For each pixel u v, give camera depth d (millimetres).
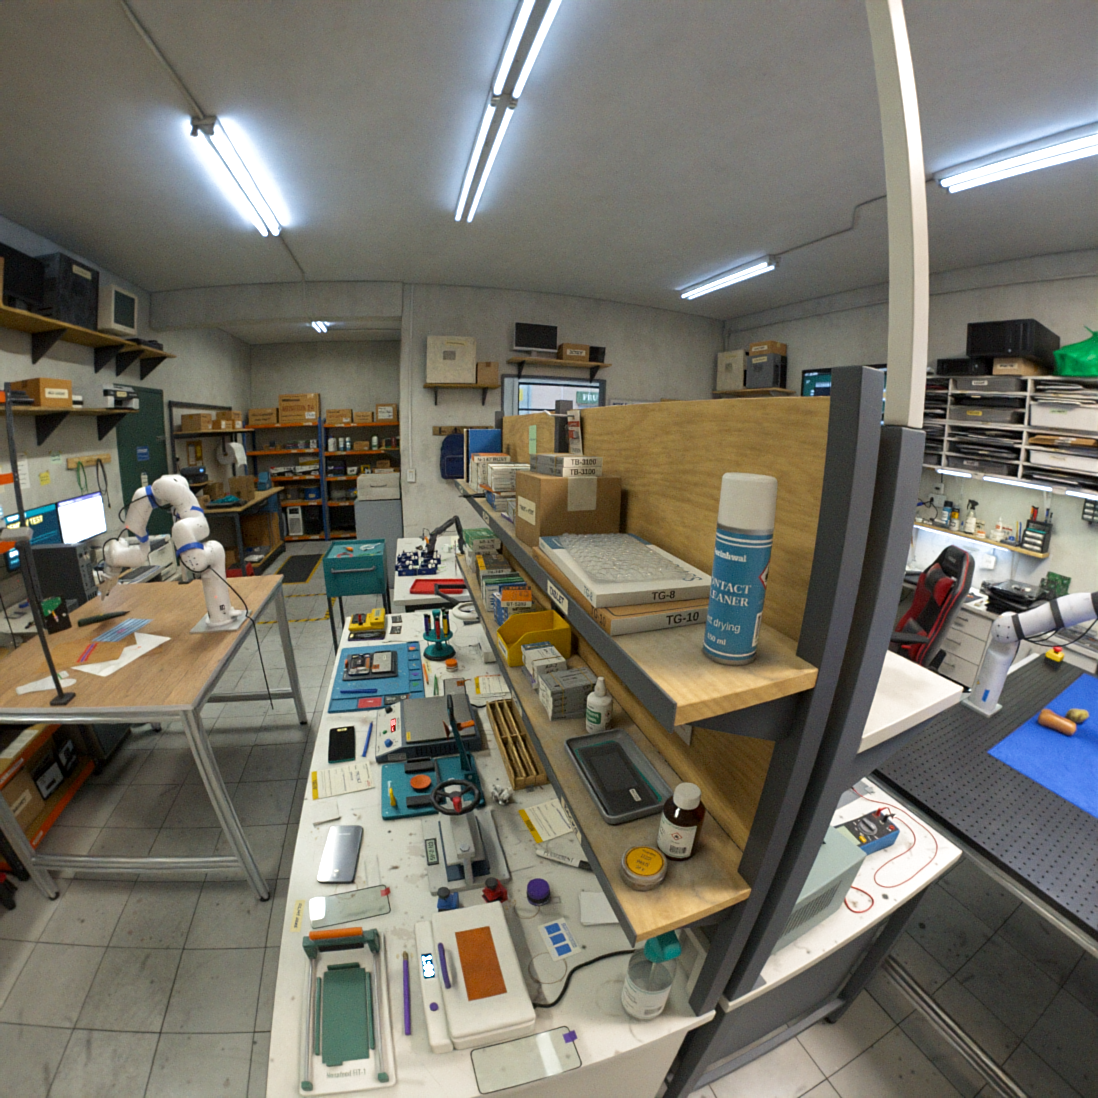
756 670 355
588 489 689
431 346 3848
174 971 914
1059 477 1813
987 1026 770
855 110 1238
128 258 2252
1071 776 866
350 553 2932
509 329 4241
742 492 333
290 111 1303
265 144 1484
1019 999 809
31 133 889
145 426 3168
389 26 964
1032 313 2002
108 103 928
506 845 853
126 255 2200
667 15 950
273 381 6032
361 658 1560
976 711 1236
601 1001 541
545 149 1793
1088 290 1651
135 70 838
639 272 3563
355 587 2800
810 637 363
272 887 1328
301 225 2383
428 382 3921
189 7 687
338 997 496
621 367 4702
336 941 556
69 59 678
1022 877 635
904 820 853
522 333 4157
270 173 1729
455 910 639
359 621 1814
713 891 425
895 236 299
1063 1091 517
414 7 900
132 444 2976
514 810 953
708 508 532
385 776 1007
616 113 1499
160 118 1112
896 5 227
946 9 675
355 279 3578
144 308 2932
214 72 978
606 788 584
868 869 742
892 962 923
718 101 1355
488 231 2770
